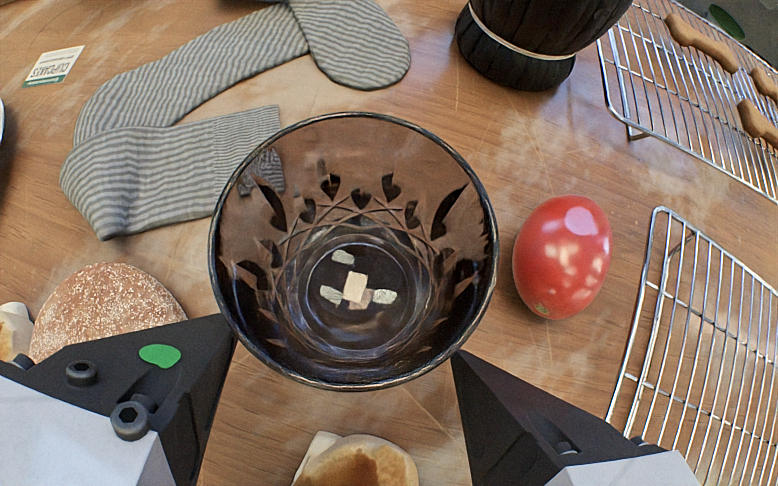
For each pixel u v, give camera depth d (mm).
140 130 187
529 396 92
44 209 185
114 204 166
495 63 217
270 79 223
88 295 141
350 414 168
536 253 155
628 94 249
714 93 271
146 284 154
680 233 214
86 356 56
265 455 159
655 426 174
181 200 187
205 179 193
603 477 56
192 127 203
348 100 221
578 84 244
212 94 213
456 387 113
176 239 187
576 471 57
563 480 57
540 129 226
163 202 186
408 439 166
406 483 132
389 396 172
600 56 220
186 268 182
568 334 187
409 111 221
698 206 223
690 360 187
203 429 72
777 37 1274
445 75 233
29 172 191
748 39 1420
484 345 183
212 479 152
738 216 226
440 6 258
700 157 202
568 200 164
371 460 133
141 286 151
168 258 183
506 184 211
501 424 83
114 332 136
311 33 225
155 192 188
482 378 100
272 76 224
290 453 160
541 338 186
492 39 207
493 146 218
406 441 166
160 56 226
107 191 163
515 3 163
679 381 183
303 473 136
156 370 62
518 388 97
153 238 186
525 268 159
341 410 168
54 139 200
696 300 200
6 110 207
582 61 254
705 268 208
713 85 275
